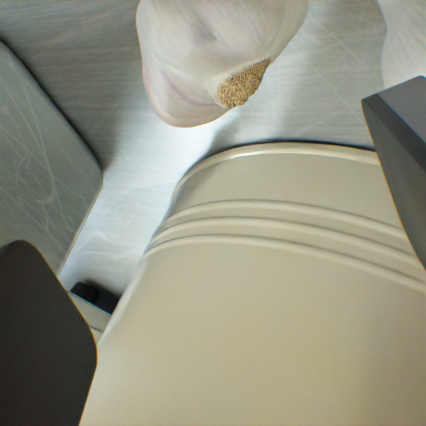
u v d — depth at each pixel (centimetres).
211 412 20.3
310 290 22.2
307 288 22.3
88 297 57.5
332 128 25.5
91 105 31.4
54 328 7.3
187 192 30.5
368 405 19.8
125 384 23.0
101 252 49.4
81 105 31.8
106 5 24.6
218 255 24.8
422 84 5.9
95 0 24.6
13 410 6.0
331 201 24.4
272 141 27.9
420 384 20.4
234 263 24.0
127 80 28.3
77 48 27.8
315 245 23.3
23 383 6.3
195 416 20.4
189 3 16.9
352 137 25.5
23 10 27.0
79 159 33.6
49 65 29.8
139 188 37.1
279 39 18.7
